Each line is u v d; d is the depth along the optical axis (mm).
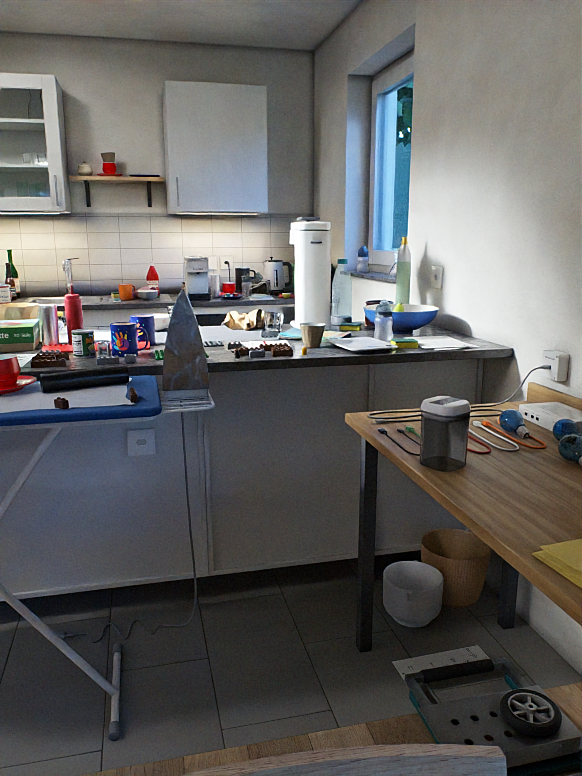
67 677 1861
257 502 2221
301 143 4225
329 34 3775
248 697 1778
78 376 1617
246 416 2141
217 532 2211
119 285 3785
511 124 2043
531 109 1937
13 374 1594
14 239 3942
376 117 3489
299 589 2327
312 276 2426
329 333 2354
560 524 1125
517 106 2006
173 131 3699
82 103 3869
